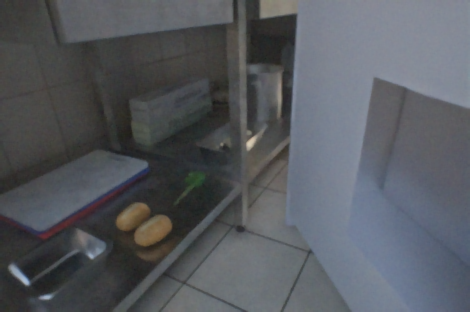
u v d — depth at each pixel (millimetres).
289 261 1018
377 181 1219
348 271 775
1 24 458
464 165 857
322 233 889
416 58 484
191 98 1486
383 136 1126
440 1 431
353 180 699
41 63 1059
